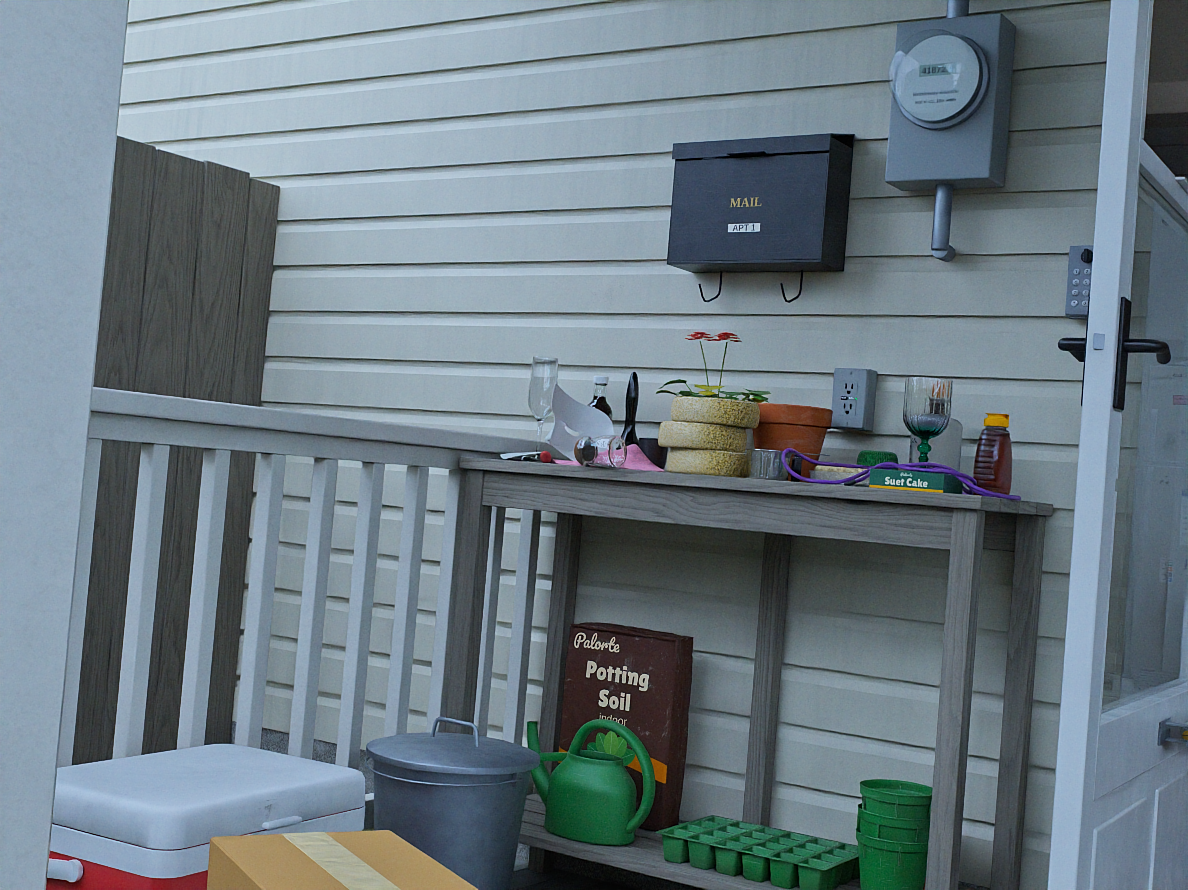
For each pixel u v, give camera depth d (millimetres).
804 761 2923
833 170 2891
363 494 2804
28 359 768
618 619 3178
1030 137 2778
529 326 3362
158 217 3506
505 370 3398
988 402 2776
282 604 3711
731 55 3129
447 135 3533
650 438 3057
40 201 770
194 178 3589
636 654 2982
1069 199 2729
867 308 2920
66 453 790
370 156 3660
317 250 3734
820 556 2945
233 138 3943
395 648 2901
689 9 3194
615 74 3285
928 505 2423
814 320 2991
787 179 2918
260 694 2585
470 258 3467
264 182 3775
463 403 3447
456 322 3481
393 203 3609
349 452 2734
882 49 2944
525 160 3405
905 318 2887
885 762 2833
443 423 3477
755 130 3085
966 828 2746
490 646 3118
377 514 2810
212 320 3656
